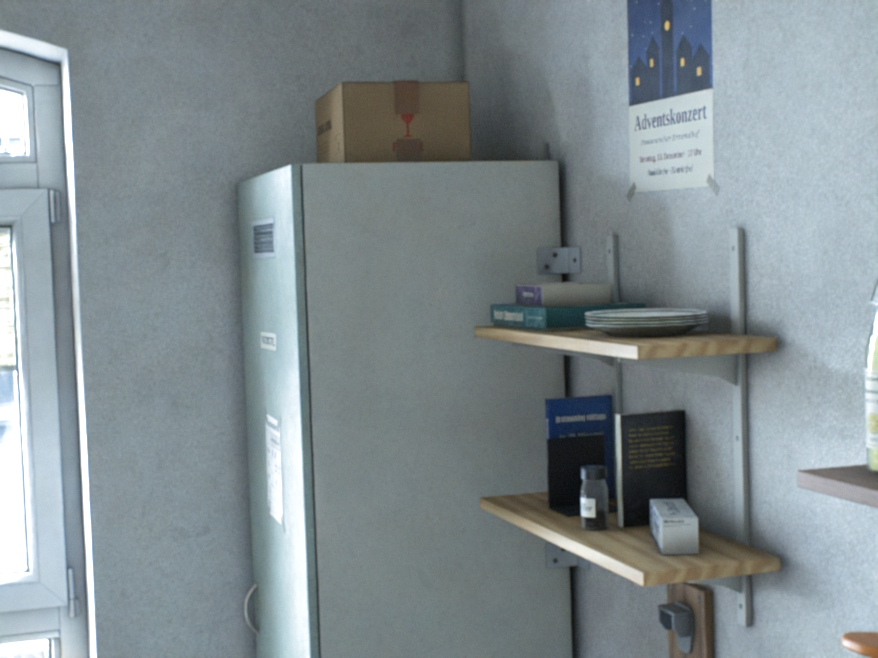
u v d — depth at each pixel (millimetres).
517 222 2698
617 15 2480
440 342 2660
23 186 3204
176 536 3118
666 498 2301
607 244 2539
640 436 2281
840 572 1907
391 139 2760
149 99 3058
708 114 2188
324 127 2947
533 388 2723
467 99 2794
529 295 2442
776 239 2020
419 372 2649
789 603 2034
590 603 2721
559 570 2757
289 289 2620
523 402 2718
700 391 2258
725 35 2128
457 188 2657
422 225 2638
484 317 2685
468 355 2678
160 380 3092
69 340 3251
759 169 2054
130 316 3066
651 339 2056
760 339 1999
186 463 3118
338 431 2605
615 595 2609
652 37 2356
